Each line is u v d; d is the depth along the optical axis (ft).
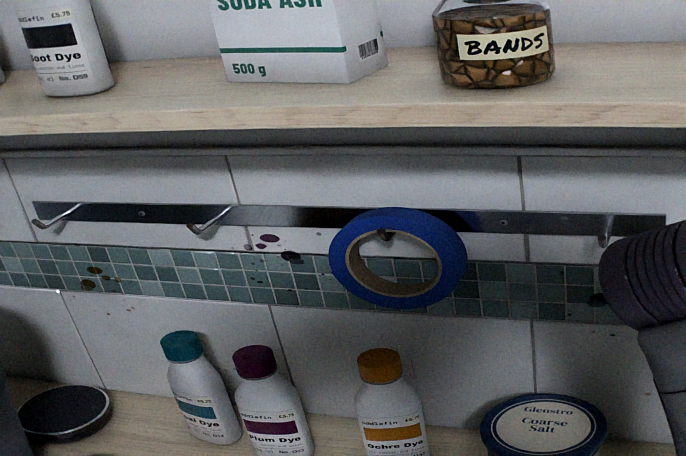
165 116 1.979
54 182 2.944
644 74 1.806
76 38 2.127
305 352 3.056
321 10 1.901
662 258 1.422
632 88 1.716
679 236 1.417
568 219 2.411
